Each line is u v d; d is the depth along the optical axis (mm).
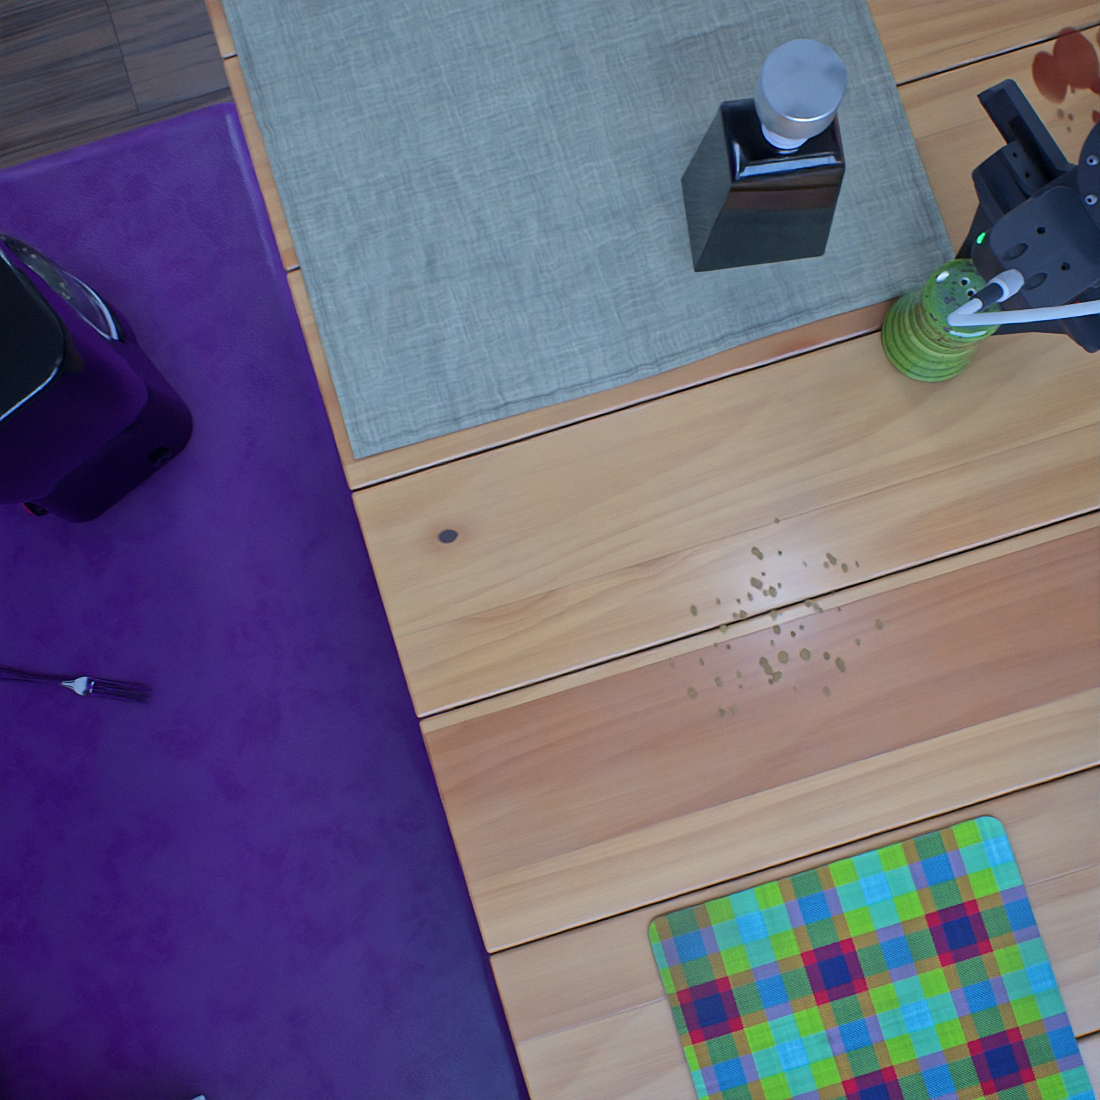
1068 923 710
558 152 755
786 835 718
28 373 733
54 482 901
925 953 708
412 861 1006
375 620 1025
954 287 664
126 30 1552
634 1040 709
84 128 1541
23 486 851
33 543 1035
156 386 982
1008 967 707
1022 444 735
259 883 1007
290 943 1002
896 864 713
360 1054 993
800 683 725
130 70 1546
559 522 736
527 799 722
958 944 708
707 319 745
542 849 720
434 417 742
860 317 744
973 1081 701
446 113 758
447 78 761
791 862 718
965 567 730
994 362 740
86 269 1055
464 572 735
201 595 1029
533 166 755
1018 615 726
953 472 735
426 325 747
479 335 746
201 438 1040
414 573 735
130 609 1029
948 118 754
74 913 1007
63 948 1005
